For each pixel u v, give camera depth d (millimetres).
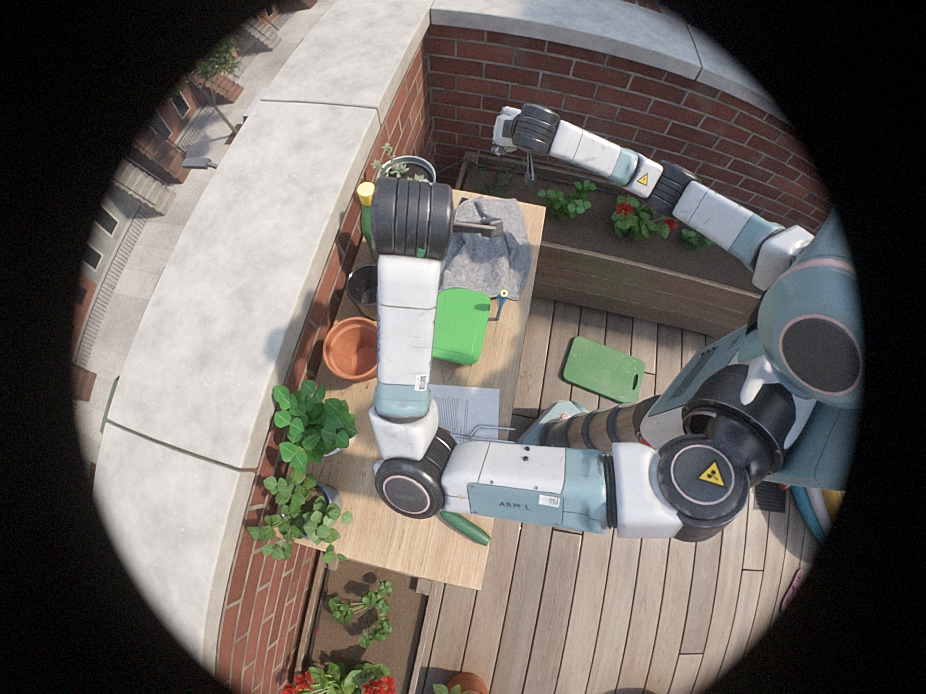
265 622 808
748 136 1136
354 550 748
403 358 368
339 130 810
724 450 342
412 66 1067
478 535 736
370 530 761
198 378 634
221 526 563
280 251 712
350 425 623
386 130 1001
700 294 1461
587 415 1018
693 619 1442
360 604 1073
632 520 345
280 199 750
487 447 449
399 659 1025
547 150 596
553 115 557
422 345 363
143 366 638
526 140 577
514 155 1538
